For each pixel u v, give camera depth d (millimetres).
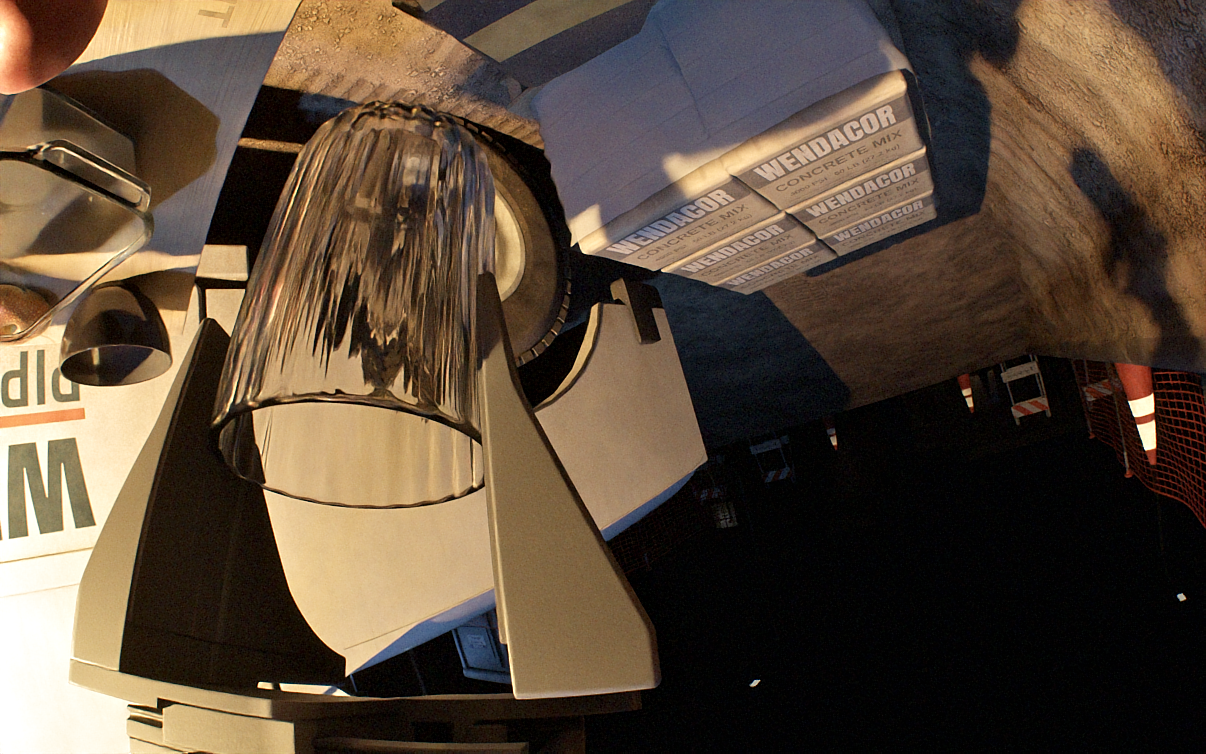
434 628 986
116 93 195
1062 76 781
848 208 1275
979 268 3229
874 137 895
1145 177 730
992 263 3163
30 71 103
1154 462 1879
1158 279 892
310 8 842
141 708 67
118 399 634
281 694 85
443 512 1037
